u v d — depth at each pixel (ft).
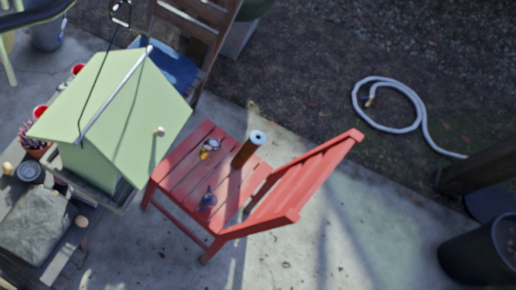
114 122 1.815
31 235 4.116
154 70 1.975
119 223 6.337
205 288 5.867
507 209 6.609
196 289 5.867
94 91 1.952
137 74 1.911
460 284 5.995
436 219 6.498
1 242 4.089
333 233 6.340
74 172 2.260
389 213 6.530
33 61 7.952
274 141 7.160
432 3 9.090
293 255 6.151
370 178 6.839
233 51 7.943
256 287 5.902
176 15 5.769
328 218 6.463
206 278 5.949
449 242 6.052
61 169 2.289
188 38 8.344
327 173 3.646
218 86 7.750
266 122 7.359
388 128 7.270
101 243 6.171
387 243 6.280
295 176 4.302
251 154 4.793
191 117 7.375
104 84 1.949
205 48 7.170
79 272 5.947
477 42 8.511
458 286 5.980
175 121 2.031
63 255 4.180
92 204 4.342
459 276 5.864
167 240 6.220
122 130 1.838
